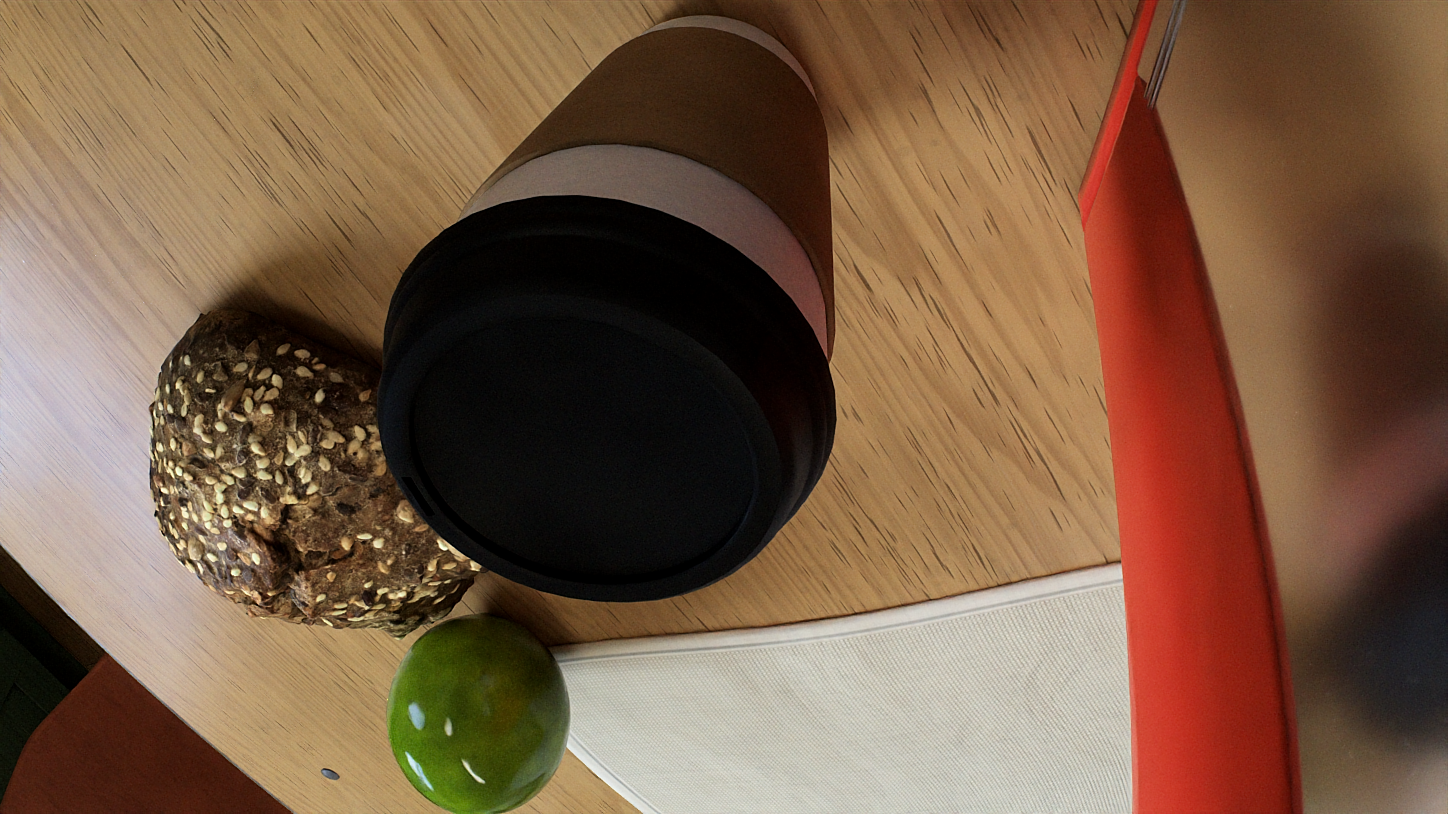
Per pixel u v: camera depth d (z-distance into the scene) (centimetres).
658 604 34.9
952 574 31.8
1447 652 7.1
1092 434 27.9
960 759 37.0
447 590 34.1
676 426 15.9
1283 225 12.4
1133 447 16.4
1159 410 15.6
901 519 30.9
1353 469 9.6
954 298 26.3
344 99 25.9
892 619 33.2
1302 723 9.4
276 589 30.9
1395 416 8.9
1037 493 29.4
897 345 27.4
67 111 27.4
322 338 30.8
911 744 36.9
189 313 31.2
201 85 26.3
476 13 24.0
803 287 16.8
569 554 17.8
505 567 17.9
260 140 27.1
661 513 17.0
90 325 32.3
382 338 30.3
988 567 31.4
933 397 28.2
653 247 15.0
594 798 43.0
